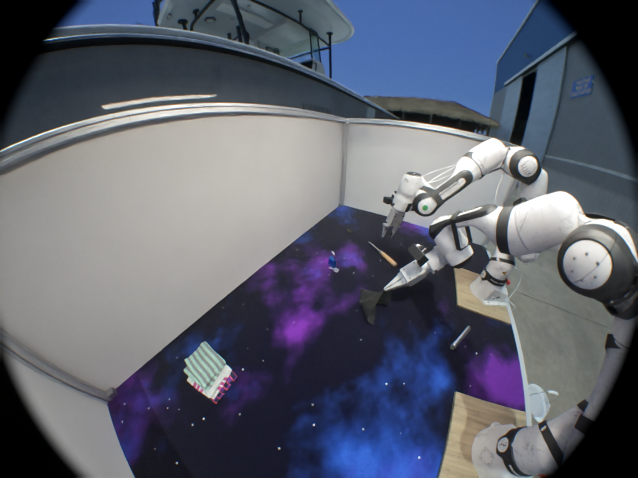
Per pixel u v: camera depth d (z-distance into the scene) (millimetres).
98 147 214
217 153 499
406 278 584
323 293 742
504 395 287
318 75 1142
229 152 536
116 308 323
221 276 669
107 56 219
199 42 428
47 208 146
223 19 1443
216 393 375
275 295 732
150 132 306
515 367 344
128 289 353
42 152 110
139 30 247
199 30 1526
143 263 386
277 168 766
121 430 206
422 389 386
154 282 425
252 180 668
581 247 88
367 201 1413
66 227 191
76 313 220
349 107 1764
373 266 879
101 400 232
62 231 184
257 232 786
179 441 247
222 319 616
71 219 199
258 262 852
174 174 404
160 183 377
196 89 559
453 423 274
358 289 755
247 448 273
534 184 335
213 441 272
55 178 149
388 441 283
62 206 176
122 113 219
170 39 340
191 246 520
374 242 1062
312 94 1195
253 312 655
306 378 451
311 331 591
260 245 830
